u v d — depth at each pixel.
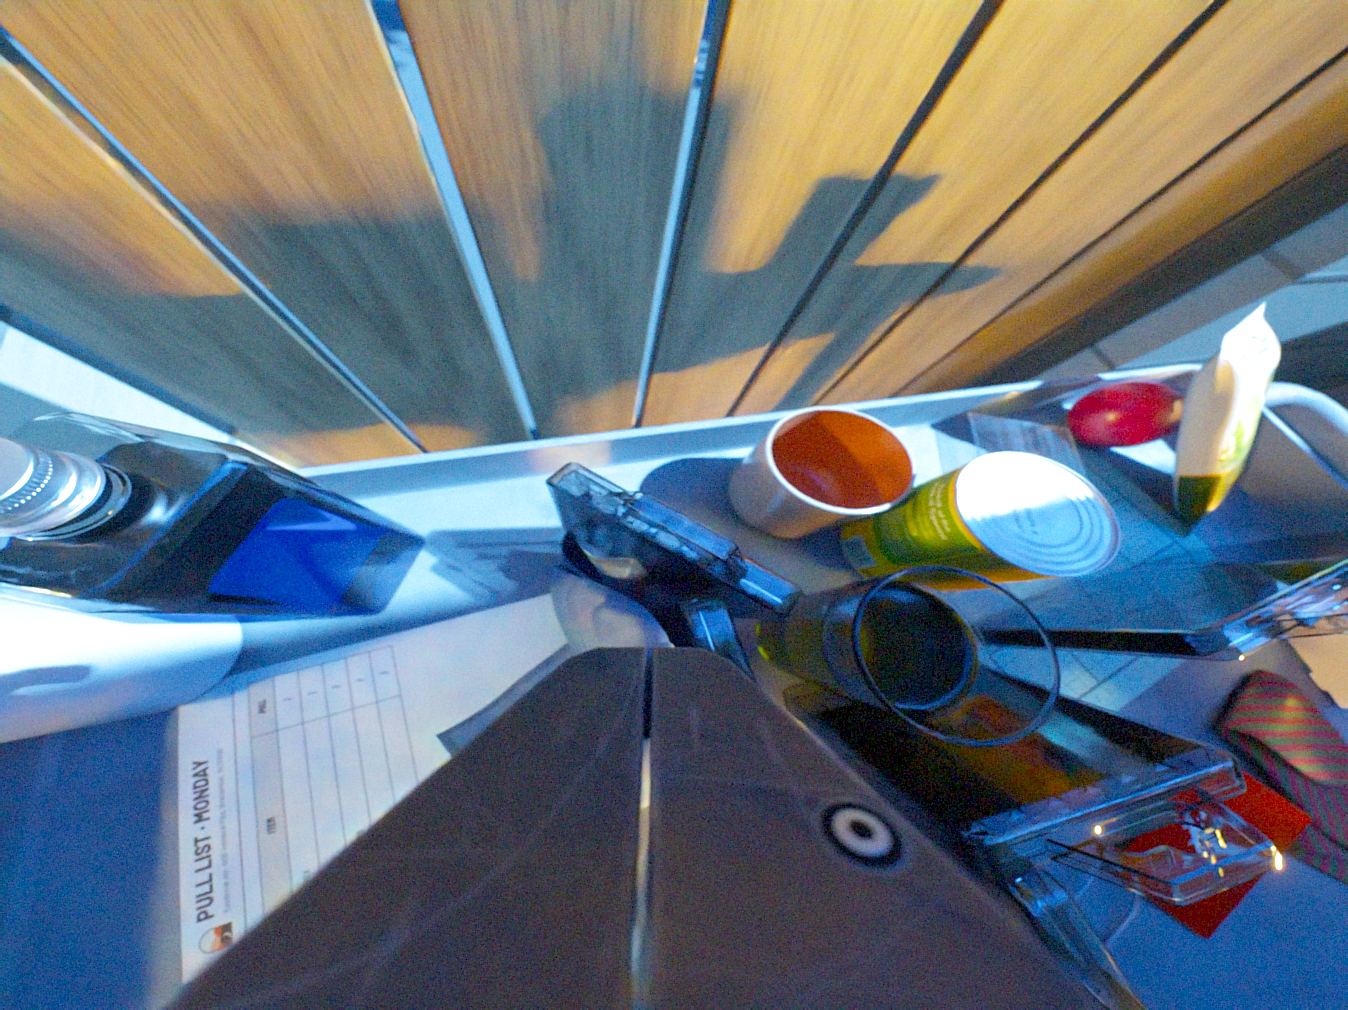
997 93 0.270
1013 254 0.428
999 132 0.296
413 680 0.224
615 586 0.214
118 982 0.168
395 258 0.299
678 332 0.443
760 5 0.207
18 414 0.316
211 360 0.356
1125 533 0.316
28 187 0.219
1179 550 0.314
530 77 0.216
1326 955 0.218
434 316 0.357
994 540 0.187
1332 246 0.487
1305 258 0.506
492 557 0.257
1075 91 0.279
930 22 0.227
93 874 0.180
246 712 0.210
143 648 0.170
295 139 0.222
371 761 0.207
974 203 0.354
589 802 0.052
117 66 0.185
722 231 0.331
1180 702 0.267
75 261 0.259
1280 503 0.334
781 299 0.424
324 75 0.200
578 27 0.202
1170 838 0.222
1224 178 0.382
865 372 0.622
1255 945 0.216
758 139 0.269
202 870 0.184
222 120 0.209
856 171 0.304
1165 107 0.303
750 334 0.472
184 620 0.193
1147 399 0.306
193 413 0.431
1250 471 0.345
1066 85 0.274
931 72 0.251
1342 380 1.151
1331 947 0.220
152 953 0.173
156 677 0.177
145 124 0.205
